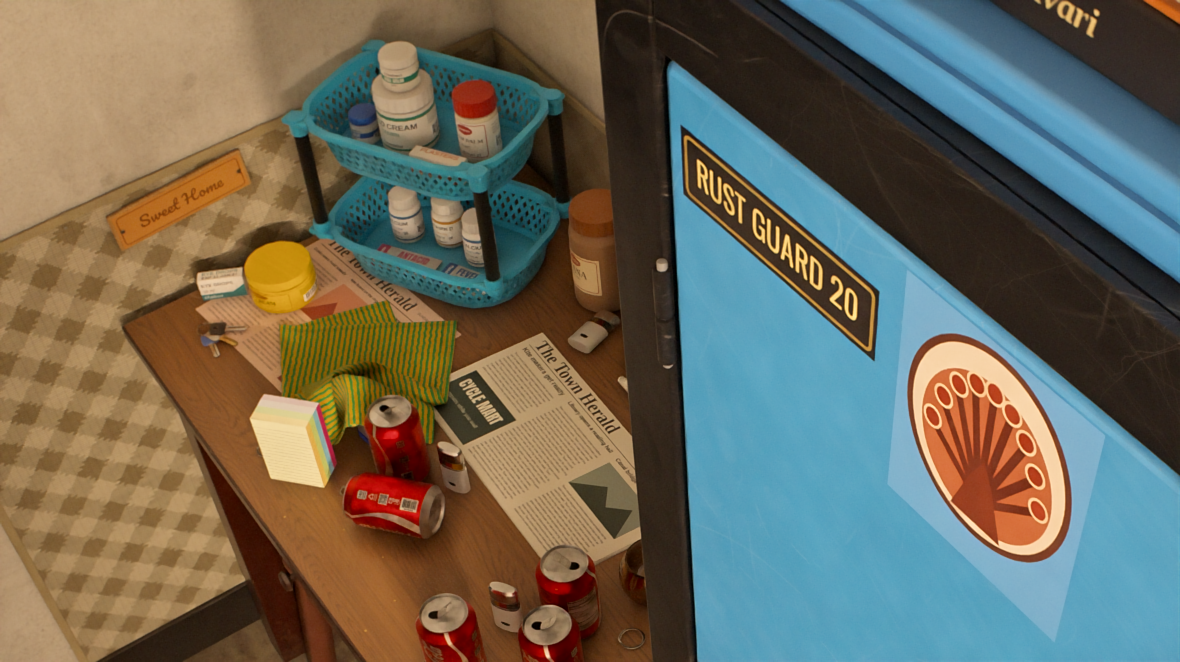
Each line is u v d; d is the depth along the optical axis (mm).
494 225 2271
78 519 2387
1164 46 380
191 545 2575
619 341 2142
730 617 735
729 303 577
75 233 2055
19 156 1933
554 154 2111
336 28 2101
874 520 571
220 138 2106
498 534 1951
